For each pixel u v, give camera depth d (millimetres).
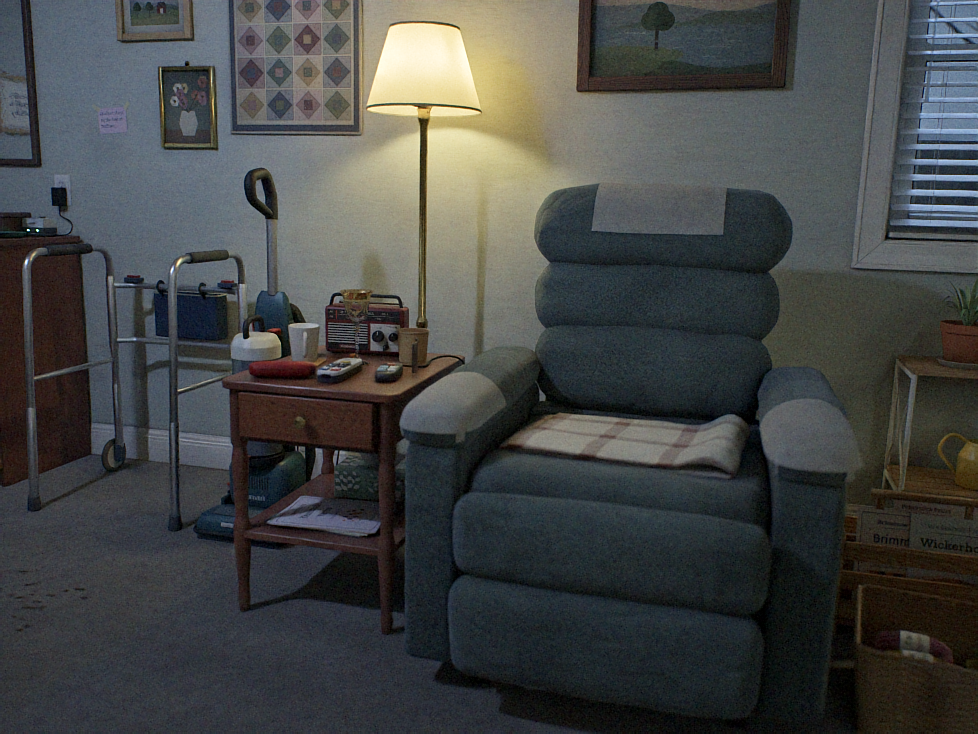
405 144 2926
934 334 2596
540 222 2356
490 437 1982
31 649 1997
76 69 3208
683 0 2612
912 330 2610
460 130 2868
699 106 2659
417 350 2214
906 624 1967
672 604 1623
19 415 3101
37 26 3220
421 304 2758
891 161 2537
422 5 2829
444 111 2815
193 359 3292
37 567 2428
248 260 3158
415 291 3008
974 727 1656
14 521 2756
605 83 2694
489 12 2777
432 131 2893
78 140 3258
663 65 2659
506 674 1708
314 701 1822
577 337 2296
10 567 2423
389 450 2011
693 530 1581
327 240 3062
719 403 2199
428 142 2904
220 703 1806
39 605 2208
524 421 2312
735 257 2208
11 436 3073
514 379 2084
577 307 2316
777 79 2563
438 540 1801
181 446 3358
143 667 1934
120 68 3160
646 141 2718
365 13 2884
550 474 1743
